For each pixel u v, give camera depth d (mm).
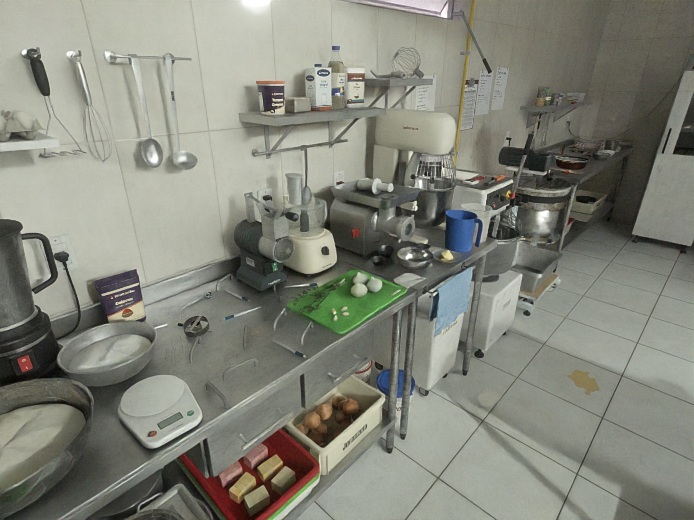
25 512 817
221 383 1141
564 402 2298
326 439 1771
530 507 1748
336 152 2068
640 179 4849
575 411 2239
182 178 1514
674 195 4071
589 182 5206
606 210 4772
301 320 1430
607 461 1959
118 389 1119
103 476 884
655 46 4428
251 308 1499
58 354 1120
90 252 1356
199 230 1623
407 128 1962
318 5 1746
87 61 1210
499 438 2067
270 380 1152
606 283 3596
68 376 1166
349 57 1956
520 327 2962
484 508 1740
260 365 1210
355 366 1388
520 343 2787
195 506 824
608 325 3001
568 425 2150
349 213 1881
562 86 4219
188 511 821
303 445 1645
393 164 2107
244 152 1676
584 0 3983
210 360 1230
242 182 1708
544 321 3037
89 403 956
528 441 2053
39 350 1108
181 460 1528
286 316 1452
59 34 1149
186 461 1516
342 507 1735
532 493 1805
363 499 1768
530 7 3197
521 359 2633
